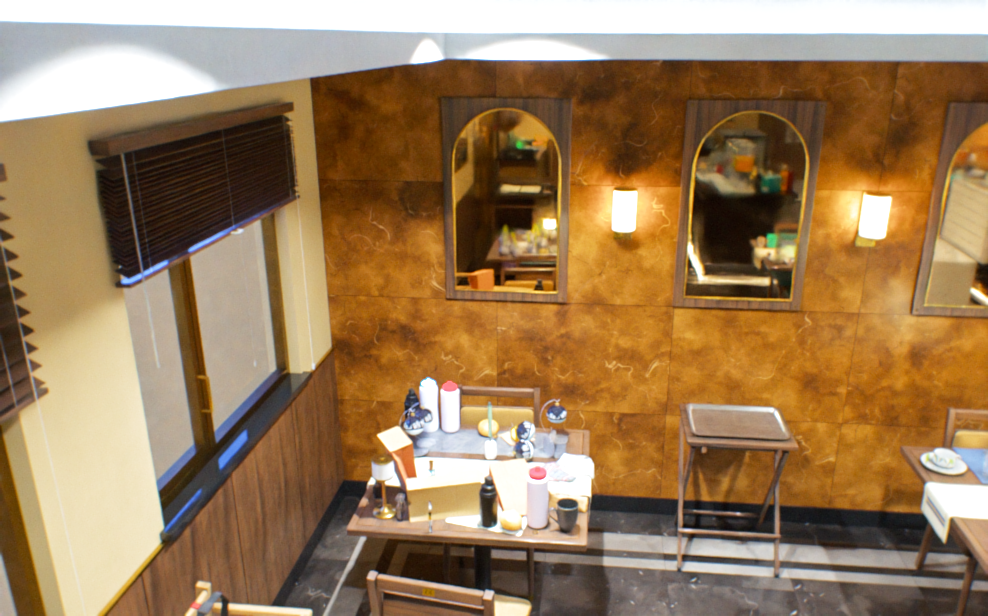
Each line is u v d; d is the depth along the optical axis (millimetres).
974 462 3468
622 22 2784
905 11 2681
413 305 4169
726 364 4098
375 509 3096
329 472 4302
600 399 4238
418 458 3493
